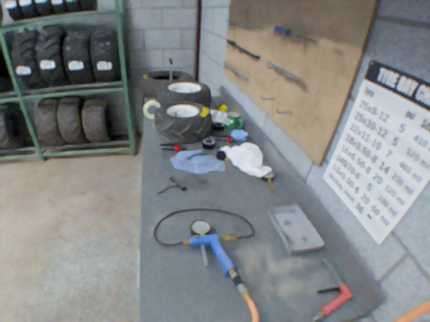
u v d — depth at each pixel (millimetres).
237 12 1367
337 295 617
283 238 756
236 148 1202
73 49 2116
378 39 485
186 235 807
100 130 2661
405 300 455
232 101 1637
